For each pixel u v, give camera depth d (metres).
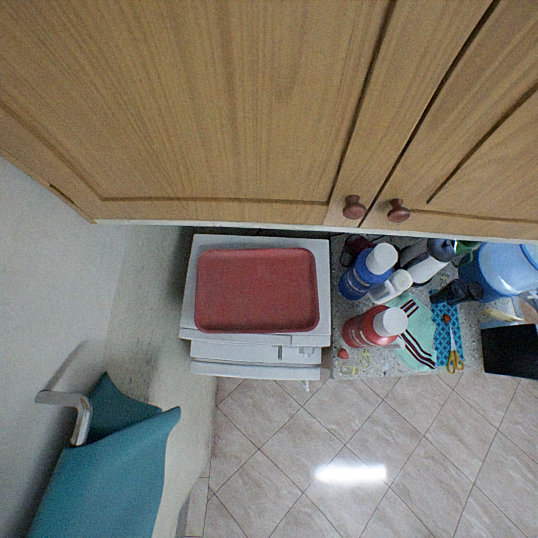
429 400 1.579
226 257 0.798
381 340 0.661
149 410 0.500
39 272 0.341
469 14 0.136
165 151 0.271
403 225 0.403
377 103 0.201
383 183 0.317
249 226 0.435
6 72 0.182
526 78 0.174
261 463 1.434
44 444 0.352
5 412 0.299
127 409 0.470
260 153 0.275
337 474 1.407
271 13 0.143
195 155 0.279
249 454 1.455
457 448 1.456
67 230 0.396
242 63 0.177
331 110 0.216
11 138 0.242
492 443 1.468
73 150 0.262
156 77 0.186
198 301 0.731
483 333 0.886
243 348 0.944
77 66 0.175
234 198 0.368
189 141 0.258
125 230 0.590
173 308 0.924
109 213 0.401
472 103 0.188
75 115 0.217
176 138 0.253
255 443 1.483
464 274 0.960
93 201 0.365
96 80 0.185
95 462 0.324
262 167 0.297
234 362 0.938
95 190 0.347
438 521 1.318
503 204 0.323
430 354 0.854
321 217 0.396
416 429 1.507
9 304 0.298
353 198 0.335
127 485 0.409
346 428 1.522
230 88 0.199
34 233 0.330
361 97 0.205
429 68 0.166
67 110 0.212
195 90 0.200
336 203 0.357
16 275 0.306
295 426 1.530
